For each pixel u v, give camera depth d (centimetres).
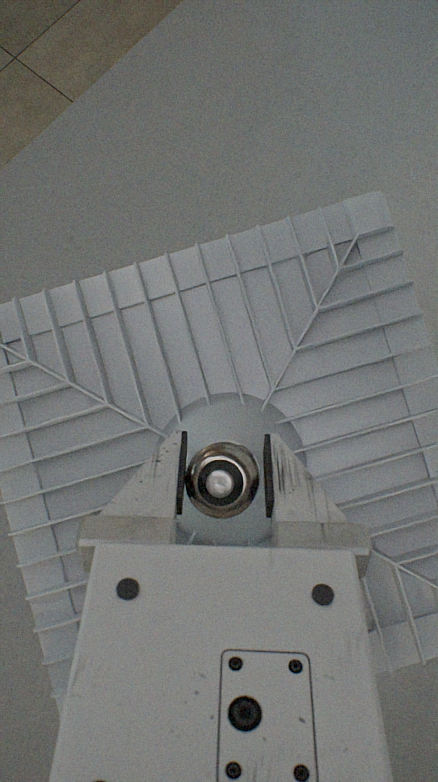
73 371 29.2
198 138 59.4
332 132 58.5
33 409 29.2
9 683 47.2
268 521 26.8
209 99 60.5
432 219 55.4
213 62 61.7
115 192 58.3
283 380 28.8
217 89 60.7
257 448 25.0
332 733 14.8
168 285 29.0
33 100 172.3
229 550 18.5
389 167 57.1
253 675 15.8
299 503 21.5
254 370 28.9
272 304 29.0
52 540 28.5
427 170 56.7
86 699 15.1
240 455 22.4
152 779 13.9
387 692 45.3
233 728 14.8
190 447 25.3
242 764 14.2
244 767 14.2
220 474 21.7
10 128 170.2
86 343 29.3
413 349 27.6
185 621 16.8
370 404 28.6
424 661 26.8
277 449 23.4
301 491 21.9
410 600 28.0
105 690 15.3
